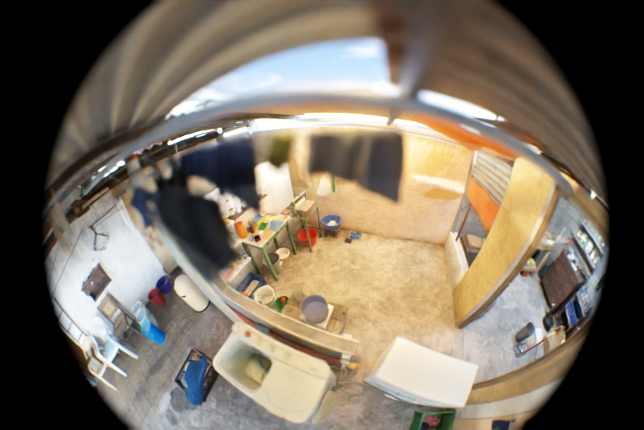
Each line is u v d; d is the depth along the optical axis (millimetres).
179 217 359
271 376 787
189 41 96
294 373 812
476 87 219
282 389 713
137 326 1364
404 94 308
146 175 1736
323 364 844
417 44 106
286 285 2363
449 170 1949
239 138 476
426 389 601
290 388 722
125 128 327
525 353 609
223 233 337
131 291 1539
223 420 695
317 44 231
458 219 2215
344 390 1126
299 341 1386
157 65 113
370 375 995
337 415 905
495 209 1161
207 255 381
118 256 1352
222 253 400
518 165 723
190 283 1772
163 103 334
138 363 815
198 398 736
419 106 312
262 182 2445
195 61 186
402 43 159
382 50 217
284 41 214
